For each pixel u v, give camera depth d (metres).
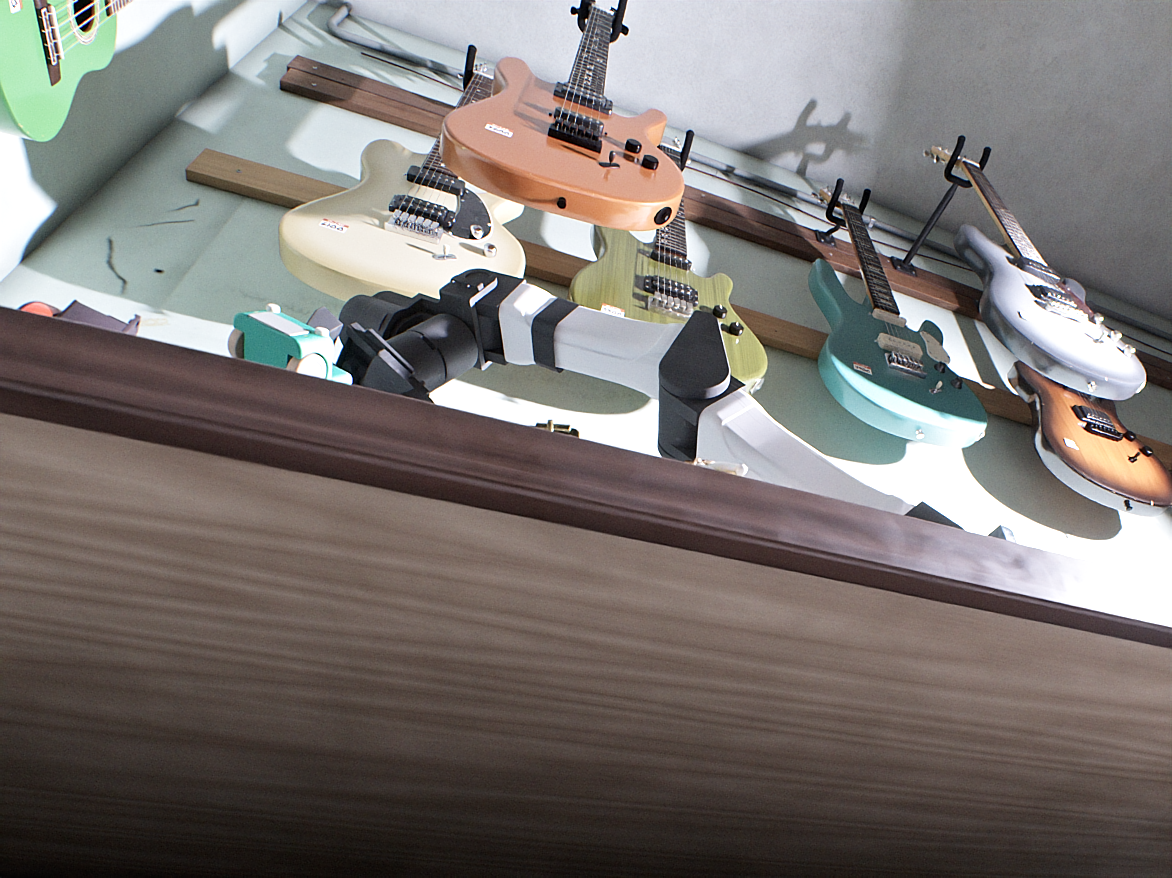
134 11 1.108
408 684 0.409
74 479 0.287
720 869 0.649
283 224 1.014
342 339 0.728
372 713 0.428
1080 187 2.295
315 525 0.316
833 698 0.450
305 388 0.289
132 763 0.452
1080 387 1.268
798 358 1.553
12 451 0.275
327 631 0.370
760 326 1.537
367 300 0.725
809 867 0.661
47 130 0.819
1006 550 0.393
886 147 2.173
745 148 2.149
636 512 0.313
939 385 1.376
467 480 0.292
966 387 1.445
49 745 0.430
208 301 1.064
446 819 0.538
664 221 1.080
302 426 0.277
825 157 2.183
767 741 0.484
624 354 0.733
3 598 0.334
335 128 1.467
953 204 2.313
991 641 0.417
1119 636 0.405
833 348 1.349
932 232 2.314
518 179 0.969
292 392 0.285
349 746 0.453
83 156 1.069
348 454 0.278
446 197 1.204
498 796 0.516
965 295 2.040
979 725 0.489
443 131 0.969
